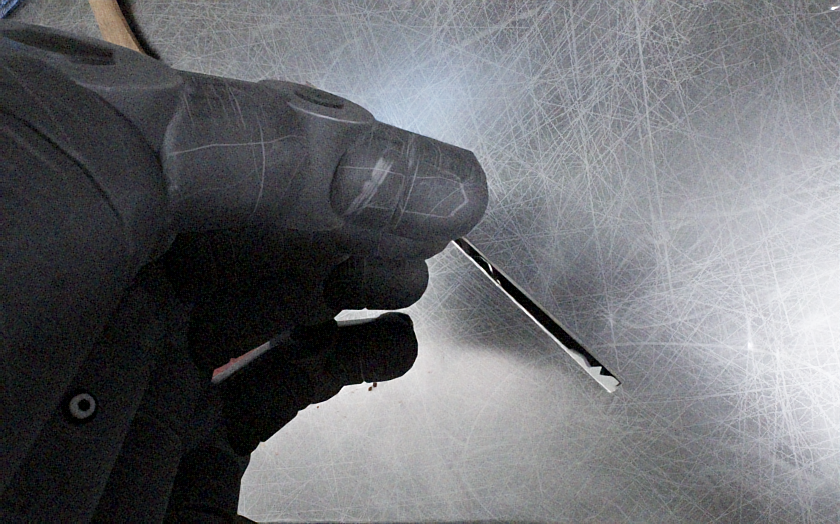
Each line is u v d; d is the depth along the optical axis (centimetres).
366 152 5.6
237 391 9.8
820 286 14.1
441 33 18.6
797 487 14.8
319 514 23.5
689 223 15.5
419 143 5.9
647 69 15.6
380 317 12.1
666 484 16.5
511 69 17.6
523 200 17.8
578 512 17.9
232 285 7.4
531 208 17.7
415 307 20.2
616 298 16.6
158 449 6.4
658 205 15.8
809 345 14.4
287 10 21.8
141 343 5.1
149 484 6.0
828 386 14.3
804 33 13.8
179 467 8.2
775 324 14.7
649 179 15.9
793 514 14.9
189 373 7.8
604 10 16.0
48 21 29.9
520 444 18.7
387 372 11.2
